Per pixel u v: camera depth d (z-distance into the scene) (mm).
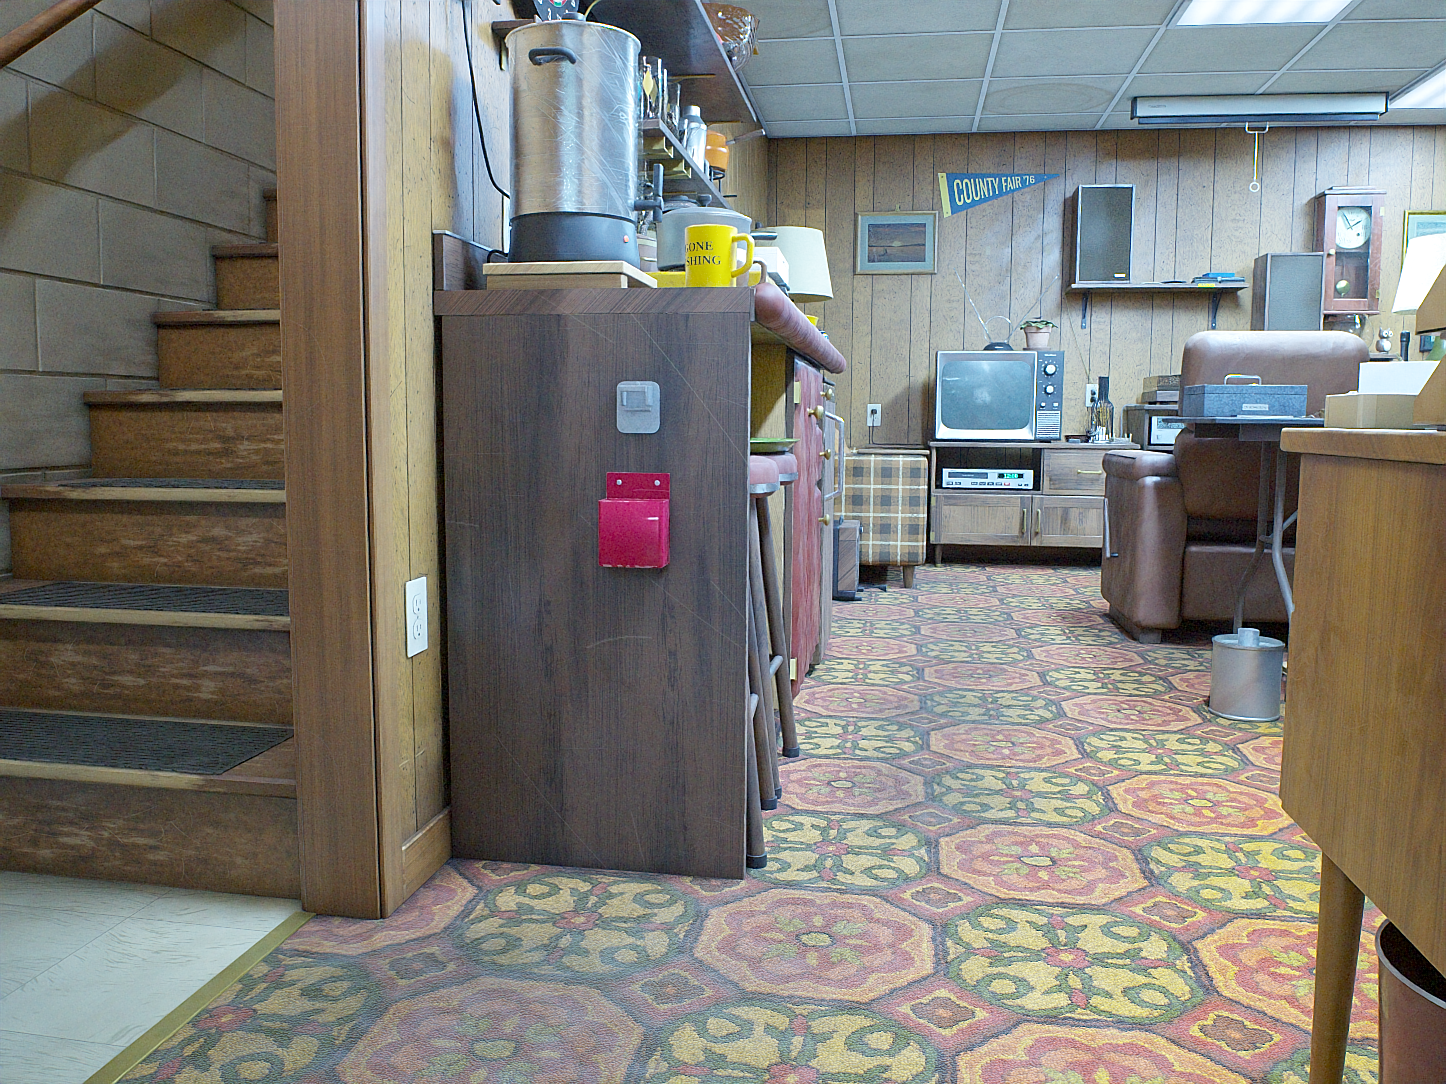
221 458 2433
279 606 1948
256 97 3087
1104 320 5711
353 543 1554
